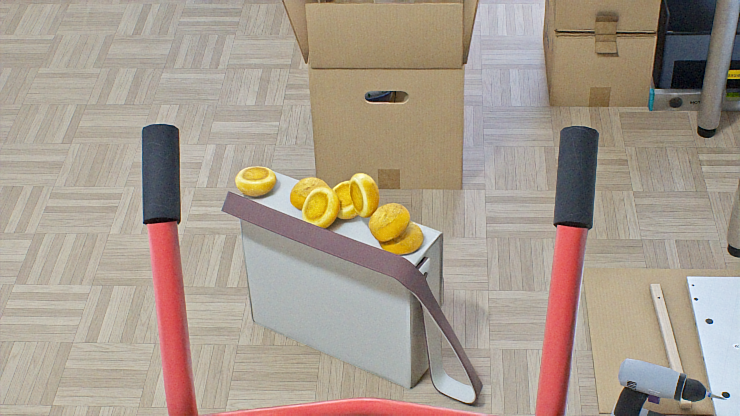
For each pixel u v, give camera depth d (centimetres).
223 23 326.0
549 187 268.5
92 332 238.1
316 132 260.8
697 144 278.9
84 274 251.0
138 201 268.9
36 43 320.9
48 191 272.5
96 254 255.7
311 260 217.3
